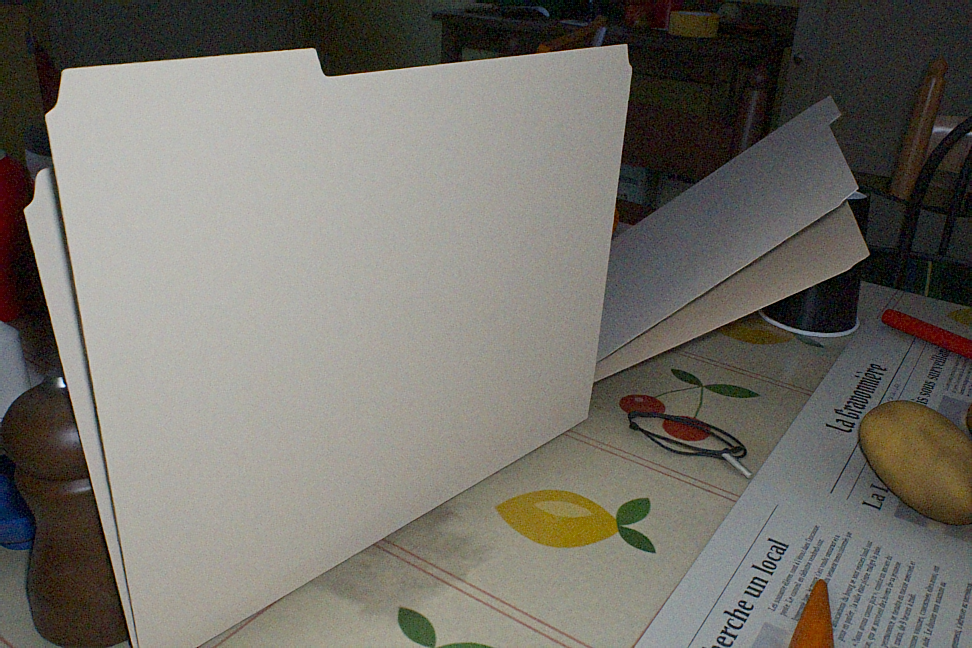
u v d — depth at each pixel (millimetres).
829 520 474
